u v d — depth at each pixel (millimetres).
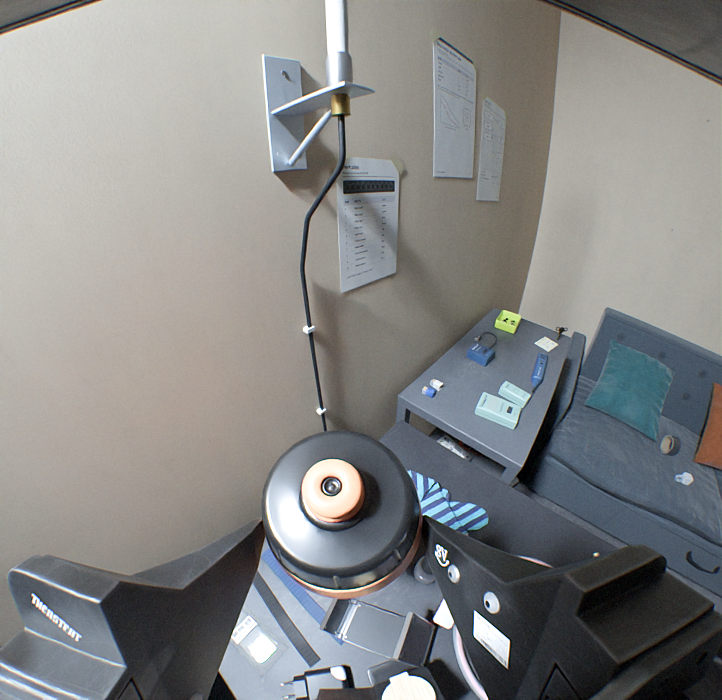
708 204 684
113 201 181
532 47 607
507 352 833
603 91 789
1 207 113
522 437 563
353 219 404
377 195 417
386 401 728
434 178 507
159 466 315
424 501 466
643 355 1029
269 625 306
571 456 981
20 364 160
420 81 365
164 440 311
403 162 427
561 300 1501
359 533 80
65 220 156
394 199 449
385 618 309
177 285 262
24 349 160
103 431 244
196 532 404
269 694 223
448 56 377
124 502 285
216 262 285
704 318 868
